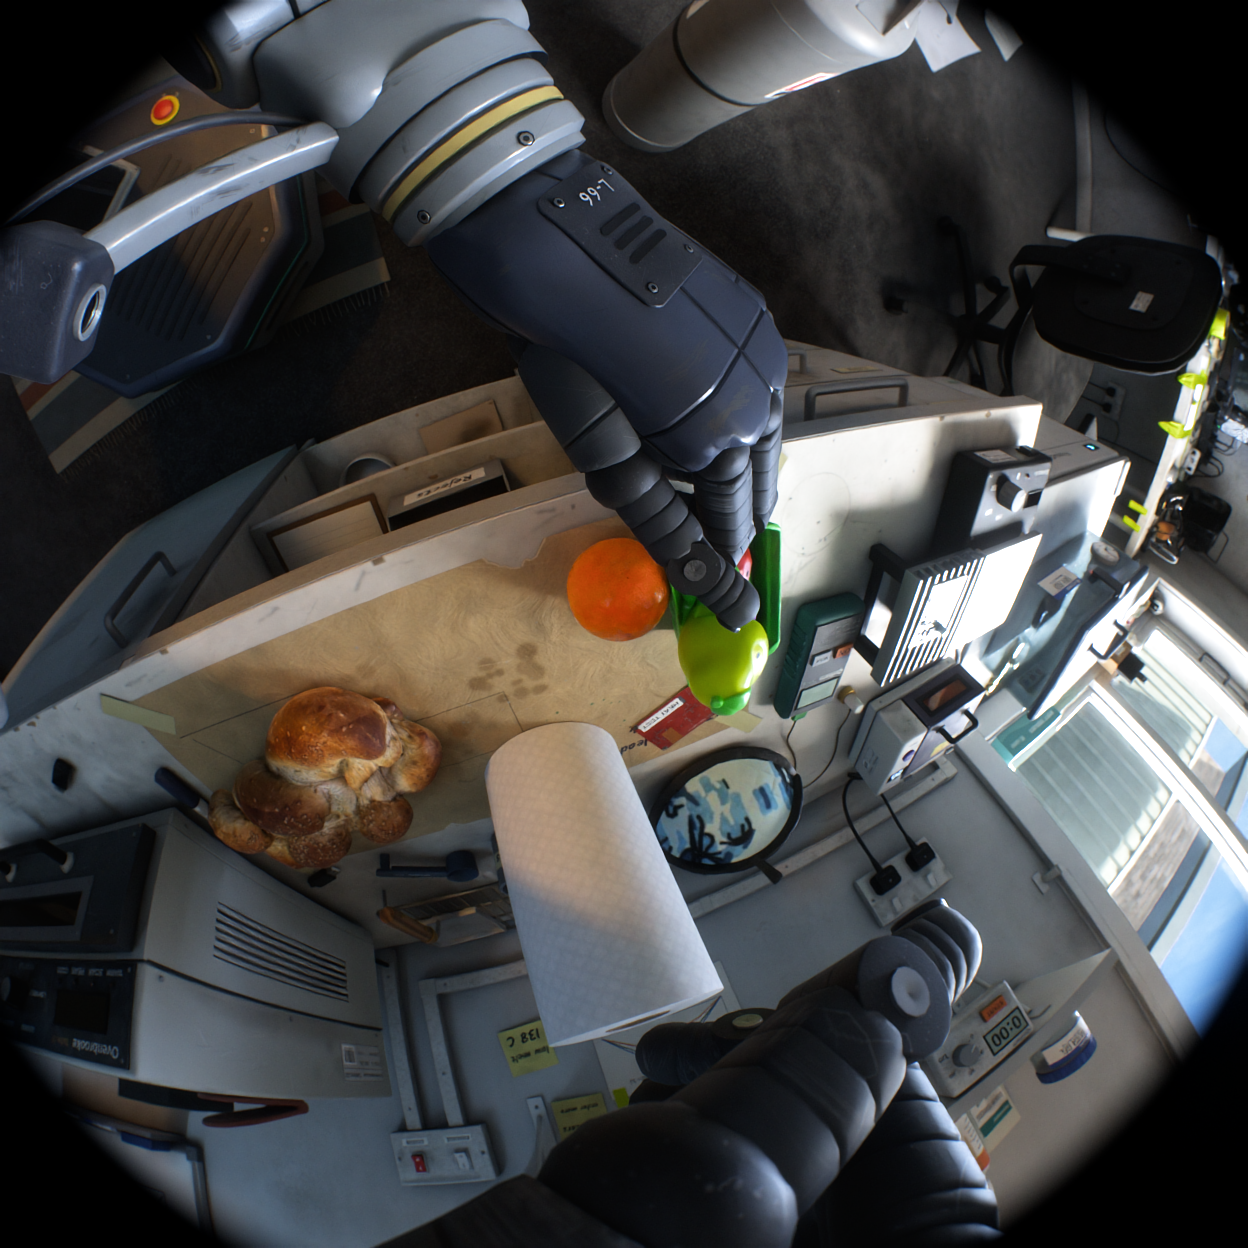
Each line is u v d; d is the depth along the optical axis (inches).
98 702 8.93
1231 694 23.87
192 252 14.78
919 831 25.25
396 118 2.20
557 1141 15.39
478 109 2.37
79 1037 4.78
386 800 11.95
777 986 20.54
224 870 12.75
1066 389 30.99
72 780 9.83
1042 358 27.67
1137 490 42.90
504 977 22.66
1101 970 9.75
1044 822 21.93
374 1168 13.44
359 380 31.23
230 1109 11.05
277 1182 11.29
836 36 7.94
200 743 11.06
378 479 21.18
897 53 8.12
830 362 22.03
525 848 12.13
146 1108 12.30
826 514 13.38
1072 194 30.13
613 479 4.94
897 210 31.87
